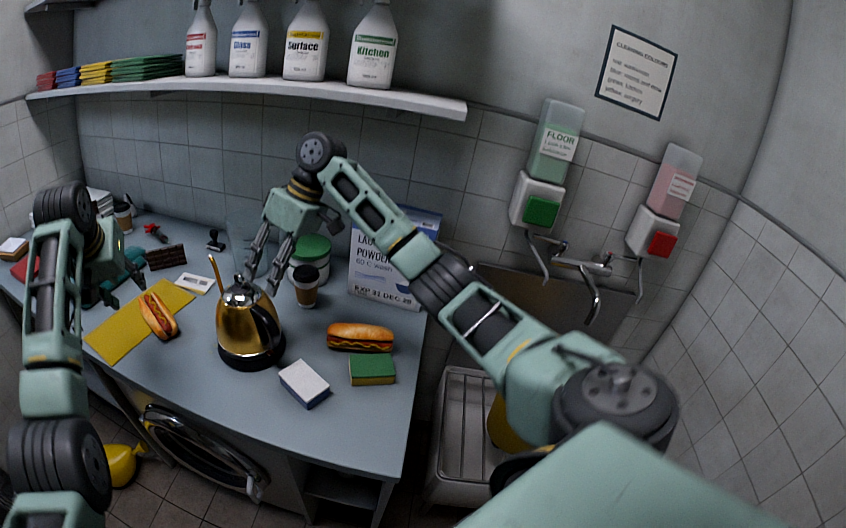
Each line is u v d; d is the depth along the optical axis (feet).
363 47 1.982
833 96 1.211
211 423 1.661
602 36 2.135
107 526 2.099
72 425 0.543
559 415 0.682
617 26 2.063
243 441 2.219
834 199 1.324
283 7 2.285
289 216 1.737
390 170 2.935
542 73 2.376
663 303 3.273
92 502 0.459
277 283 1.834
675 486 0.320
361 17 2.308
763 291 2.060
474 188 2.927
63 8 1.741
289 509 3.251
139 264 2.543
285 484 2.637
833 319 1.223
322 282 2.960
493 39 2.297
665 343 3.387
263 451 2.247
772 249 2.019
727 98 2.116
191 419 2.234
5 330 2.078
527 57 2.331
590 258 3.118
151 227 3.020
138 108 2.812
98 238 1.106
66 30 2.166
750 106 2.080
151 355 1.872
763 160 2.187
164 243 3.001
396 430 1.899
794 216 1.779
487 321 1.258
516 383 0.872
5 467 1.544
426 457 3.469
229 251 3.138
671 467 0.350
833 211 1.335
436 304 1.534
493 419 3.011
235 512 3.080
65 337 0.701
